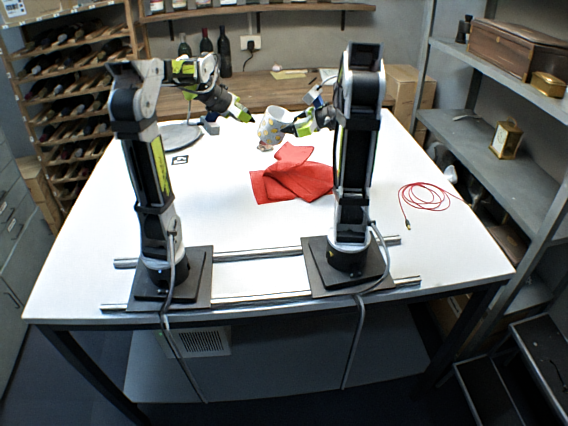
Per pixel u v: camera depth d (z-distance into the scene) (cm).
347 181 70.8
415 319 168.1
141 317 69.7
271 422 129.3
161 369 123.9
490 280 78.3
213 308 72.1
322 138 132.0
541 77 83.0
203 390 118.1
